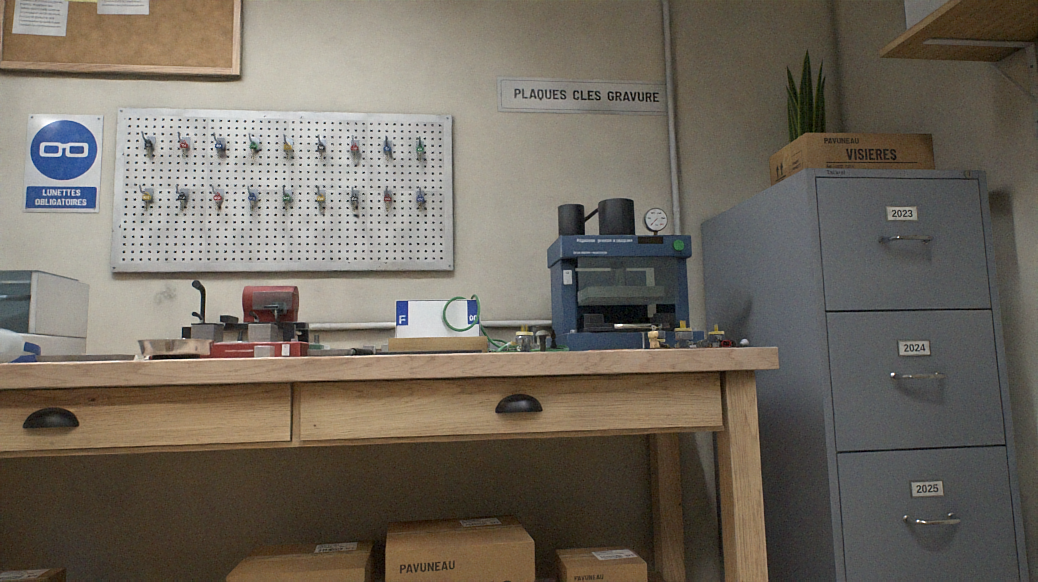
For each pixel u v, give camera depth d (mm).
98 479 1846
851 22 2198
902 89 1962
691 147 2175
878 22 2065
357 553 1579
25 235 1897
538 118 2123
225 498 1880
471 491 1964
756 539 1435
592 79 2158
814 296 1503
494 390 1415
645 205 2132
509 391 1419
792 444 1603
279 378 1311
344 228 1992
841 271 1515
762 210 1739
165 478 1867
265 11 2056
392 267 1996
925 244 1546
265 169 1984
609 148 2140
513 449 1993
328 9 2081
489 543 1496
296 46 2055
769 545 1719
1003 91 1614
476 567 1480
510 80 2124
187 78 2003
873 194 1547
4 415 1295
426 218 2025
